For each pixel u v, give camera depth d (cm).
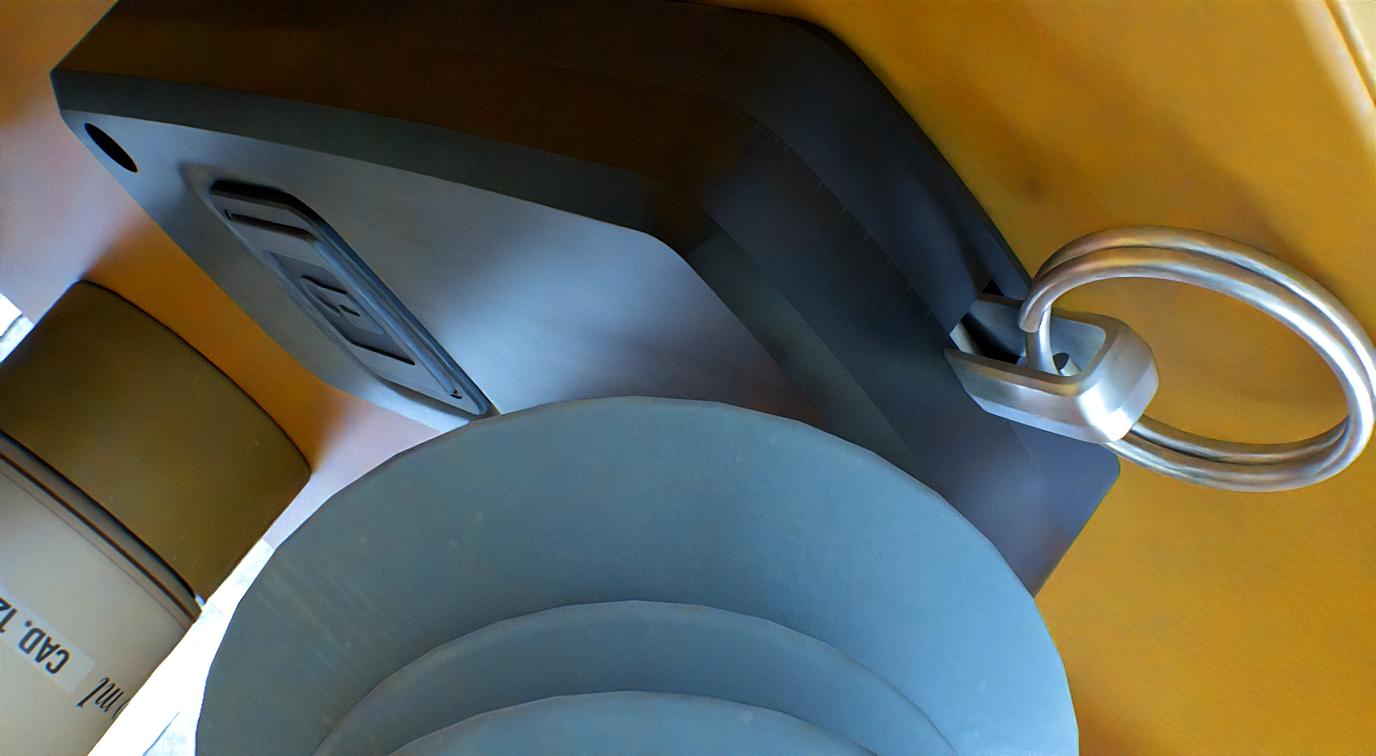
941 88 9.9
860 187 10.0
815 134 9.9
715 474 7.4
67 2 17.8
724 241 9.7
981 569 7.7
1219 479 10.2
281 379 24.7
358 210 12.4
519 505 7.4
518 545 7.4
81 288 27.2
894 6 9.6
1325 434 9.8
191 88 13.2
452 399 14.5
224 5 13.8
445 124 11.0
